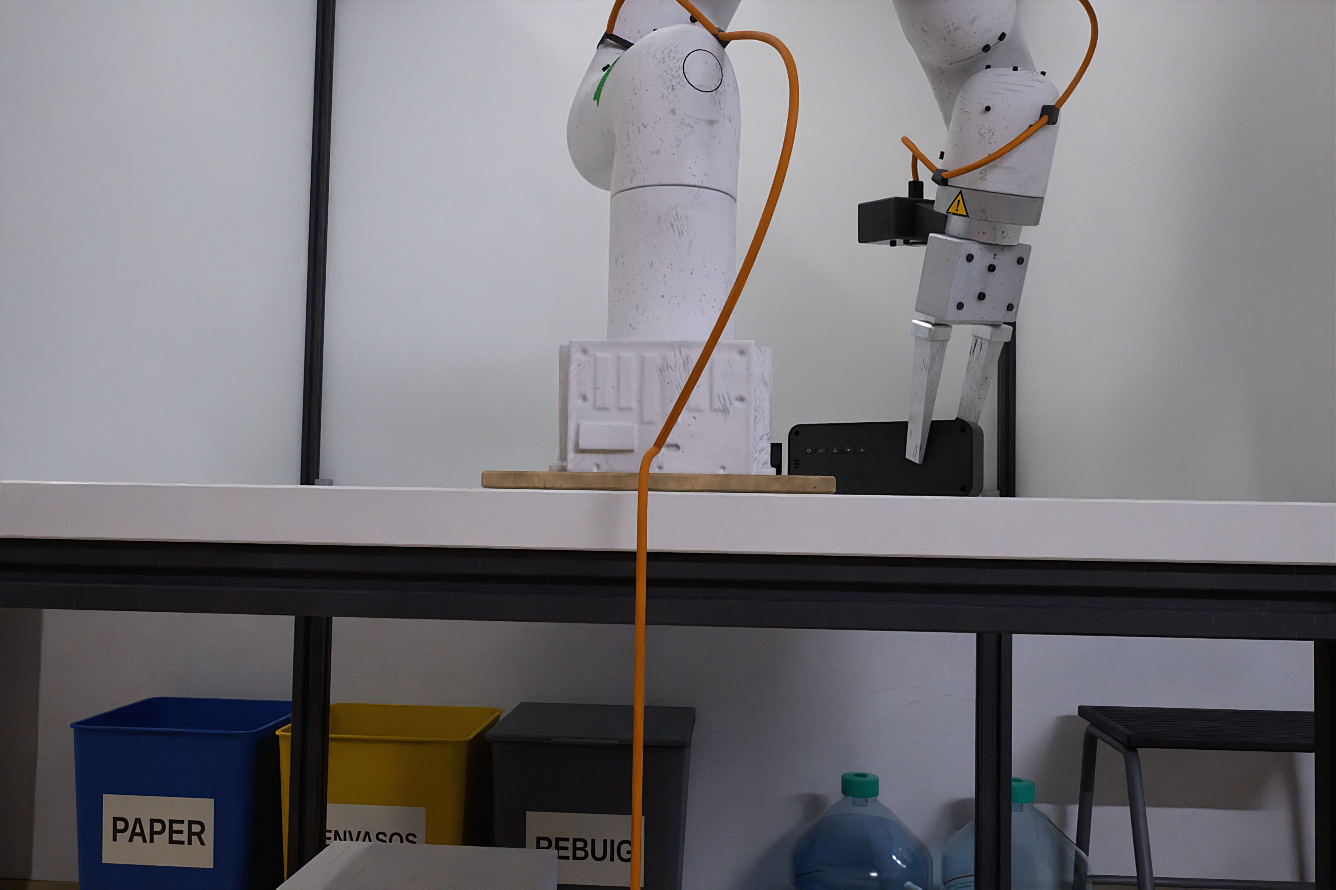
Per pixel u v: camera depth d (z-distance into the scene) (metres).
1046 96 0.773
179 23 1.203
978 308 0.833
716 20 0.830
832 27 1.552
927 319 0.838
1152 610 0.577
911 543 0.577
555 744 1.680
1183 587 0.576
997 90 0.776
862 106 1.544
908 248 1.530
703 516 0.585
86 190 1.038
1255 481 0.787
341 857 1.291
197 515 0.604
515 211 1.570
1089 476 1.167
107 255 1.074
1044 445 1.344
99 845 1.735
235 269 1.345
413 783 1.700
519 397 1.557
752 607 0.591
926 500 0.577
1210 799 1.892
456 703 1.990
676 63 0.665
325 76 1.578
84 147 1.033
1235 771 1.892
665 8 0.809
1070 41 1.256
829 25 1.553
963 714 1.928
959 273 0.812
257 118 1.399
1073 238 1.236
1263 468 0.775
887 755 1.933
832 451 0.918
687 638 1.967
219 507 0.603
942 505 0.577
